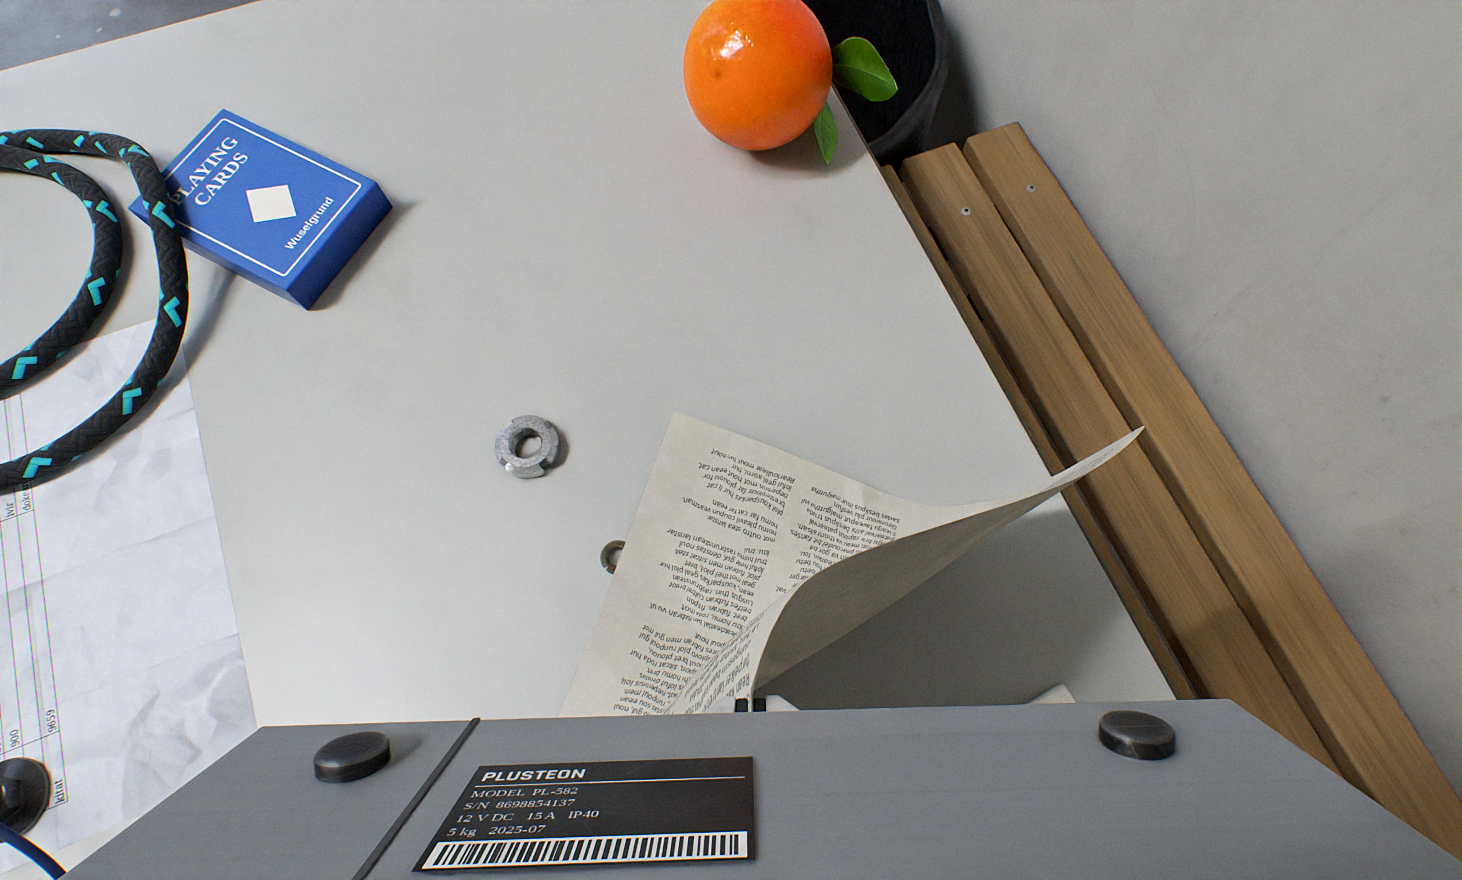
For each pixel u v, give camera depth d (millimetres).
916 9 820
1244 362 649
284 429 335
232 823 59
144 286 358
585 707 298
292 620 308
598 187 380
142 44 407
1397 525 569
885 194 381
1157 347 692
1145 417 669
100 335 349
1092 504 656
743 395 344
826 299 361
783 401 343
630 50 410
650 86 402
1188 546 631
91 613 308
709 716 75
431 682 301
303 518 322
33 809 282
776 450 322
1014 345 691
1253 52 542
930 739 69
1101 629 311
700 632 307
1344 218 523
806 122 356
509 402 341
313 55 406
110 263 352
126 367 344
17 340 348
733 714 75
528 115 394
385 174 381
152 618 307
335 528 321
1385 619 609
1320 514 631
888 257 369
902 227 374
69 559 315
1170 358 688
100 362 344
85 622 307
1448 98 440
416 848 55
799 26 331
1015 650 308
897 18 854
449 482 328
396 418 338
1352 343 550
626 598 310
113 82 398
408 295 358
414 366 346
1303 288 572
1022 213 738
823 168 386
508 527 322
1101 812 57
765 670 243
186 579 313
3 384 333
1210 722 70
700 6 421
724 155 387
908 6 830
